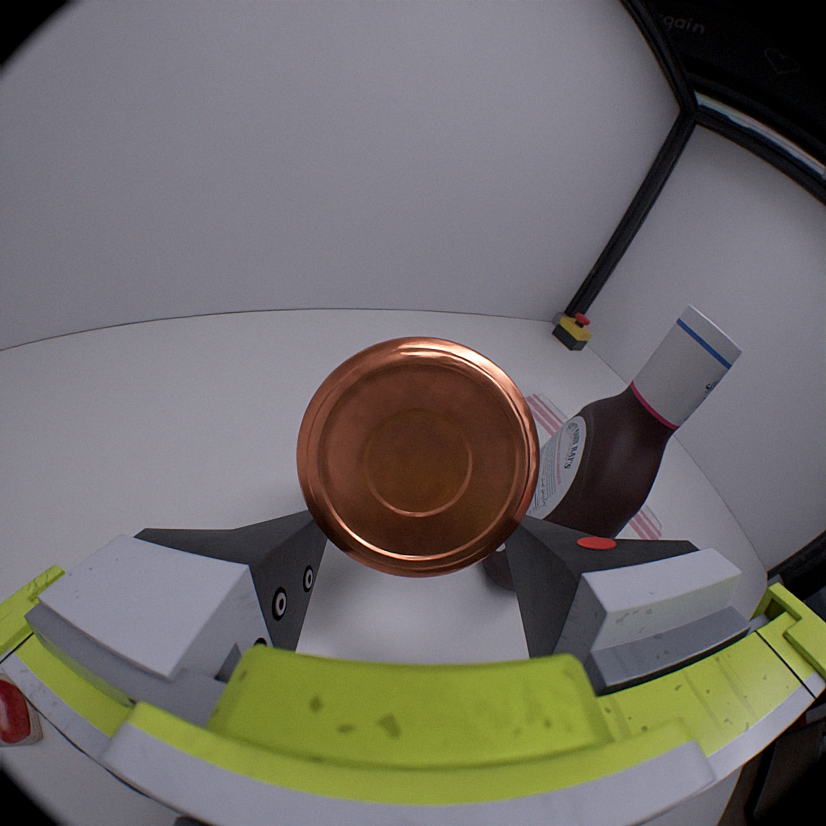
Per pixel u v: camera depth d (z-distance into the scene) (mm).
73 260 197
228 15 104
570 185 455
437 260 474
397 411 82
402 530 82
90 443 190
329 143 266
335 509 83
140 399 238
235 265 325
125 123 138
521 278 604
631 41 207
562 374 579
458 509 82
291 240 339
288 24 138
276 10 120
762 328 404
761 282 380
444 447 82
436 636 198
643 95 311
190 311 333
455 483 82
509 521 81
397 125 279
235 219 283
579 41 215
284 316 399
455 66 233
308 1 122
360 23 161
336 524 82
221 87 165
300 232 337
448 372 82
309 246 357
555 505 177
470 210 423
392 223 387
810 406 326
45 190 126
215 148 212
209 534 67
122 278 250
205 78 149
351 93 228
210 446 239
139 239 234
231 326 350
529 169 399
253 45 143
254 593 53
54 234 163
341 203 332
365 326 446
